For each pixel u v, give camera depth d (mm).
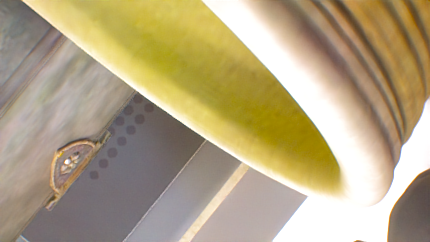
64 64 272
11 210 311
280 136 218
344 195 185
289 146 214
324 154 203
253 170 334
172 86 236
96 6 242
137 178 396
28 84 261
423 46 159
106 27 242
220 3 132
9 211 310
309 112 148
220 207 334
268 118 223
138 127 397
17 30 256
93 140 332
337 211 329
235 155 227
